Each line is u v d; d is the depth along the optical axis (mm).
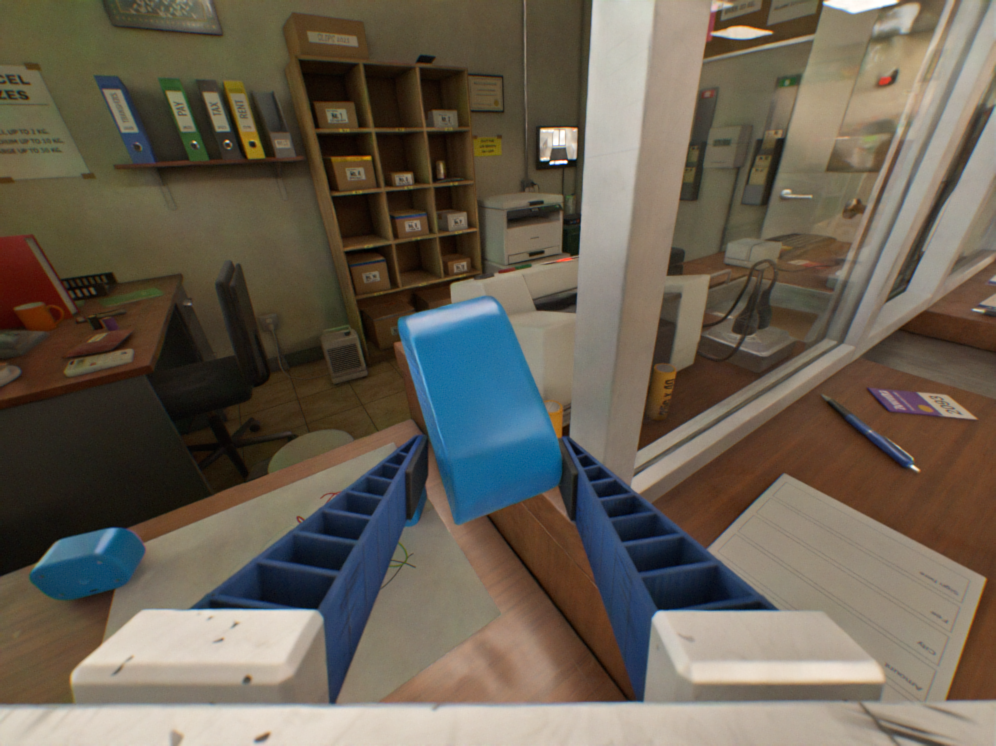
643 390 276
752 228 2354
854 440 434
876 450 419
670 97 184
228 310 1398
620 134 193
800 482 382
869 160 1844
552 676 377
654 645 61
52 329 1443
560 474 136
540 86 2909
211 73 1939
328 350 2339
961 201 668
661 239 222
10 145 1687
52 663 405
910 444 425
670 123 191
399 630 419
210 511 575
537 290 510
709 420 429
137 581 482
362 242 2401
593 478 125
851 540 325
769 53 2036
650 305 241
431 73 2282
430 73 2281
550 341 397
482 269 2900
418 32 2352
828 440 436
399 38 2311
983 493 364
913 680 240
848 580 296
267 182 2231
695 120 2432
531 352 415
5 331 1327
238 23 1923
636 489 347
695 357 619
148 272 2098
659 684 59
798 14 1886
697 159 2429
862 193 1772
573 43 2921
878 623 269
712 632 58
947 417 463
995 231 977
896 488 373
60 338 1369
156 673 51
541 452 129
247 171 2163
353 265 2353
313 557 86
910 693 234
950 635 260
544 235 2764
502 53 2668
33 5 1585
